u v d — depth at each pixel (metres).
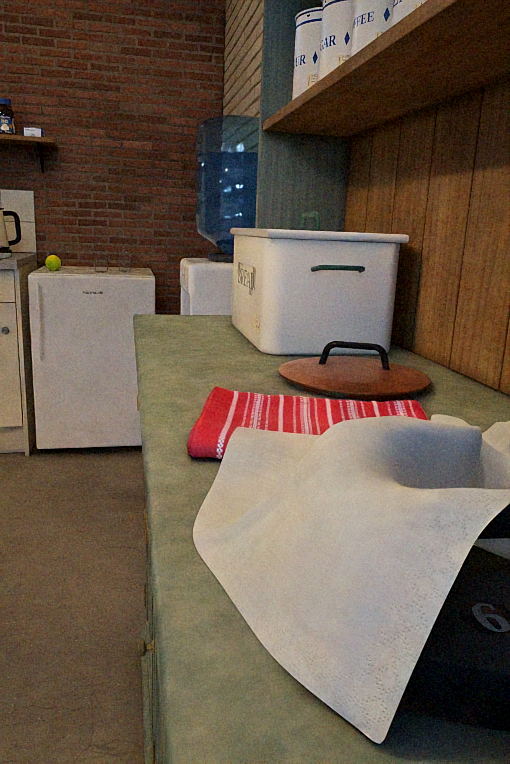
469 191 0.858
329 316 0.967
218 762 0.227
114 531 2.151
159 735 0.888
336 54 0.974
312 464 0.330
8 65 2.877
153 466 0.503
